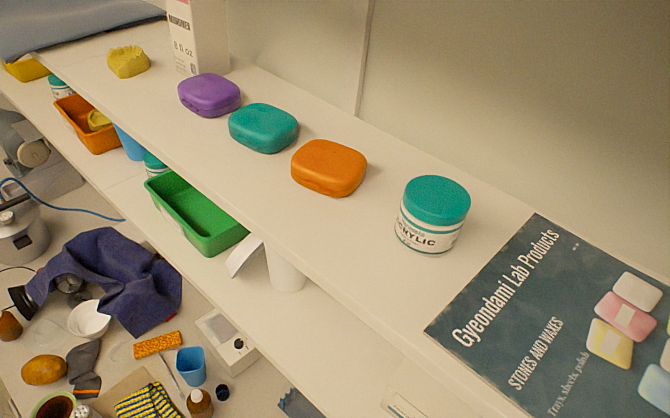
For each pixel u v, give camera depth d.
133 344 1.073
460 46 0.440
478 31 0.419
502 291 0.366
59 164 1.560
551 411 0.291
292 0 0.569
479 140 0.478
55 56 0.664
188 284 1.234
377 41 0.508
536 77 0.402
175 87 0.606
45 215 1.402
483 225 0.432
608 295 0.368
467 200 0.374
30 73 1.098
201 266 0.690
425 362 0.327
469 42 0.431
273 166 0.484
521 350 0.326
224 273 0.682
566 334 0.338
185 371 1.019
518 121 0.436
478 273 0.379
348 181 0.434
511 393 0.300
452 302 0.355
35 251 1.250
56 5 0.754
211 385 1.022
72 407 0.900
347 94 0.567
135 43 0.712
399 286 0.369
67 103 0.953
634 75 0.347
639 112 0.356
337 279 0.371
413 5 0.453
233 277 0.659
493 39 0.412
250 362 1.051
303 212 0.431
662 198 0.376
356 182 0.445
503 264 0.389
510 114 0.438
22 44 0.651
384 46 0.505
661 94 0.342
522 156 0.452
